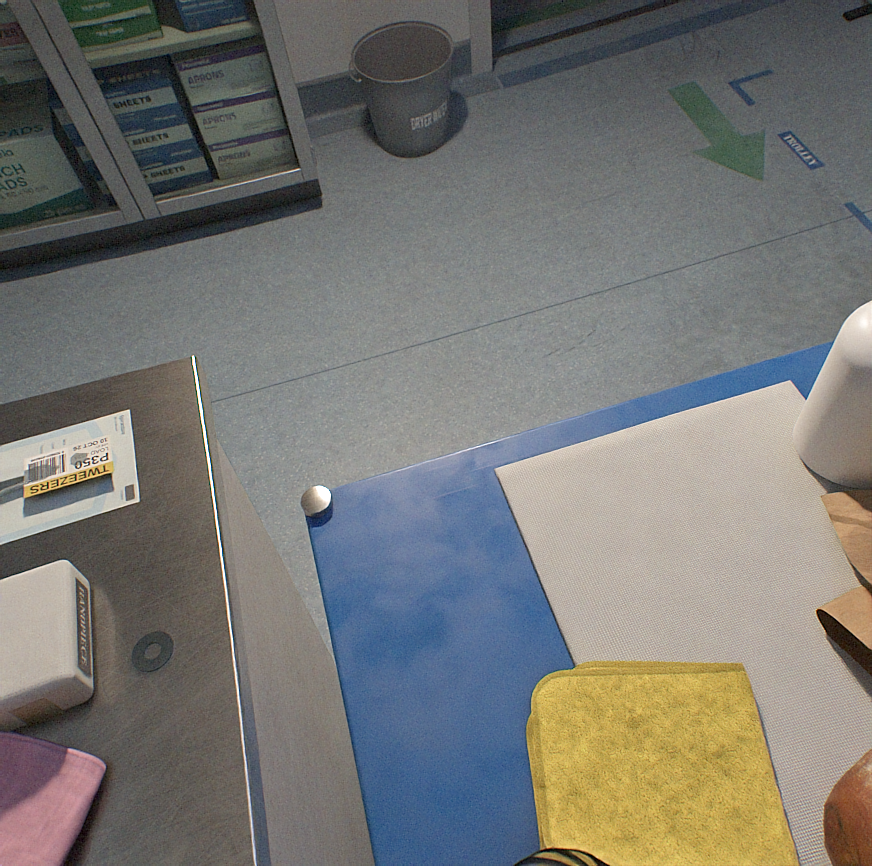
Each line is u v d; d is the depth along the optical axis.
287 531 1.622
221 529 0.578
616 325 1.860
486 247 2.062
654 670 0.531
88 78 1.810
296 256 2.112
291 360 1.897
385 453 1.711
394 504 0.635
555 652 0.553
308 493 0.641
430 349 1.875
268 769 0.572
